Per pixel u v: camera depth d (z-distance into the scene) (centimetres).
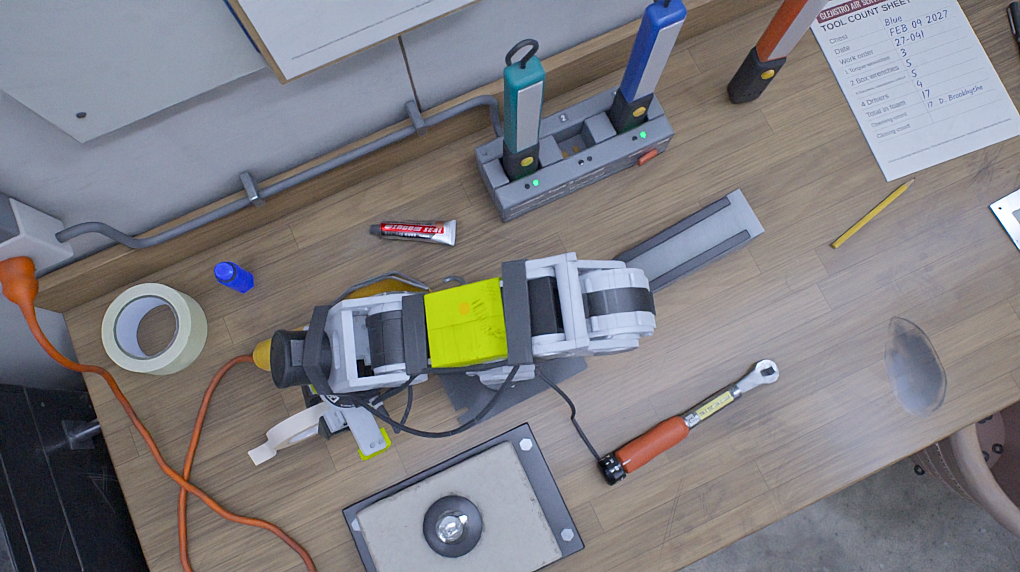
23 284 71.3
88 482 107.5
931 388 91.8
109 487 112.2
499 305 60.1
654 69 79.0
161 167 77.3
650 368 92.9
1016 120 99.0
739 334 93.6
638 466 87.8
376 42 65.3
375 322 64.9
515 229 96.8
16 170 67.0
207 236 92.8
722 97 100.4
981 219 96.4
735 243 88.4
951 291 94.5
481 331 60.5
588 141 95.7
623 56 97.6
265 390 92.8
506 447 83.0
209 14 55.6
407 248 96.5
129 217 84.2
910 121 99.1
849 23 102.2
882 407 91.6
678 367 92.9
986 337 93.2
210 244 95.5
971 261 95.3
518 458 85.6
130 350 90.7
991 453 177.1
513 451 83.0
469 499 81.9
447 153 99.1
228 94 70.5
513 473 82.4
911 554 174.6
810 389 92.1
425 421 91.8
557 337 57.5
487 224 97.0
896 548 174.9
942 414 91.3
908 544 175.1
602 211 97.2
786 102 100.1
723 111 99.9
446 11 65.4
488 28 80.0
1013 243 95.7
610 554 88.3
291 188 90.5
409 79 83.2
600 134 92.8
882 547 175.0
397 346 63.9
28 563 88.2
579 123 93.9
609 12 89.0
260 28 56.8
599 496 89.7
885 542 175.2
